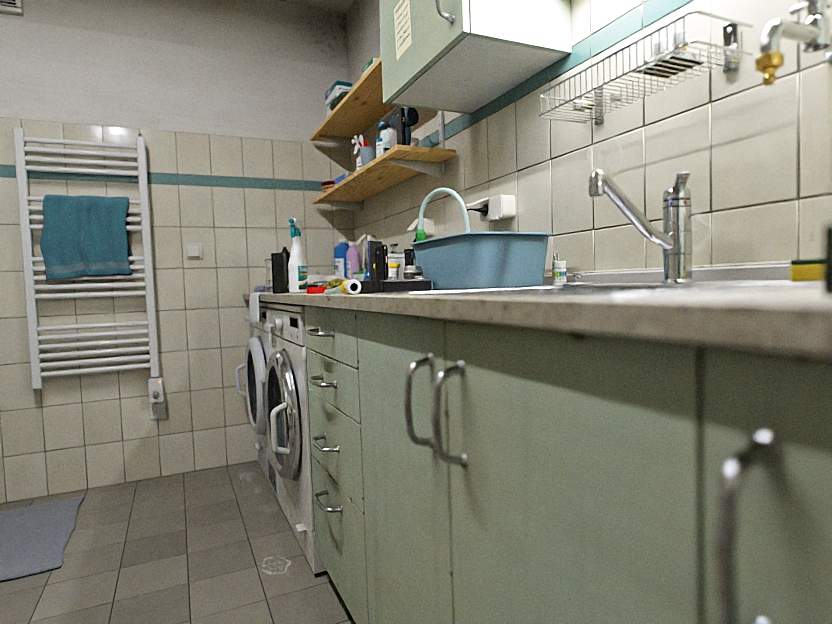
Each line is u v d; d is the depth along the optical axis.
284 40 2.743
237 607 1.487
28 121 2.290
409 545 0.905
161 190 2.518
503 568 0.637
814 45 0.758
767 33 0.695
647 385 0.426
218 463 2.669
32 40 2.292
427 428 0.813
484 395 0.655
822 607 0.316
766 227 0.899
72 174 2.364
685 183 0.878
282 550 1.798
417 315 0.753
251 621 1.419
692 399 0.389
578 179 1.305
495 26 1.205
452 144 1.869
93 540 1.920
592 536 0.493
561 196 1.365
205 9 2.579
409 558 0.909
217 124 2.620
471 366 0.681
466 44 1.237
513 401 0.599
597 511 0.486
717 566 0.327
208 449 2.646
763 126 0.894
